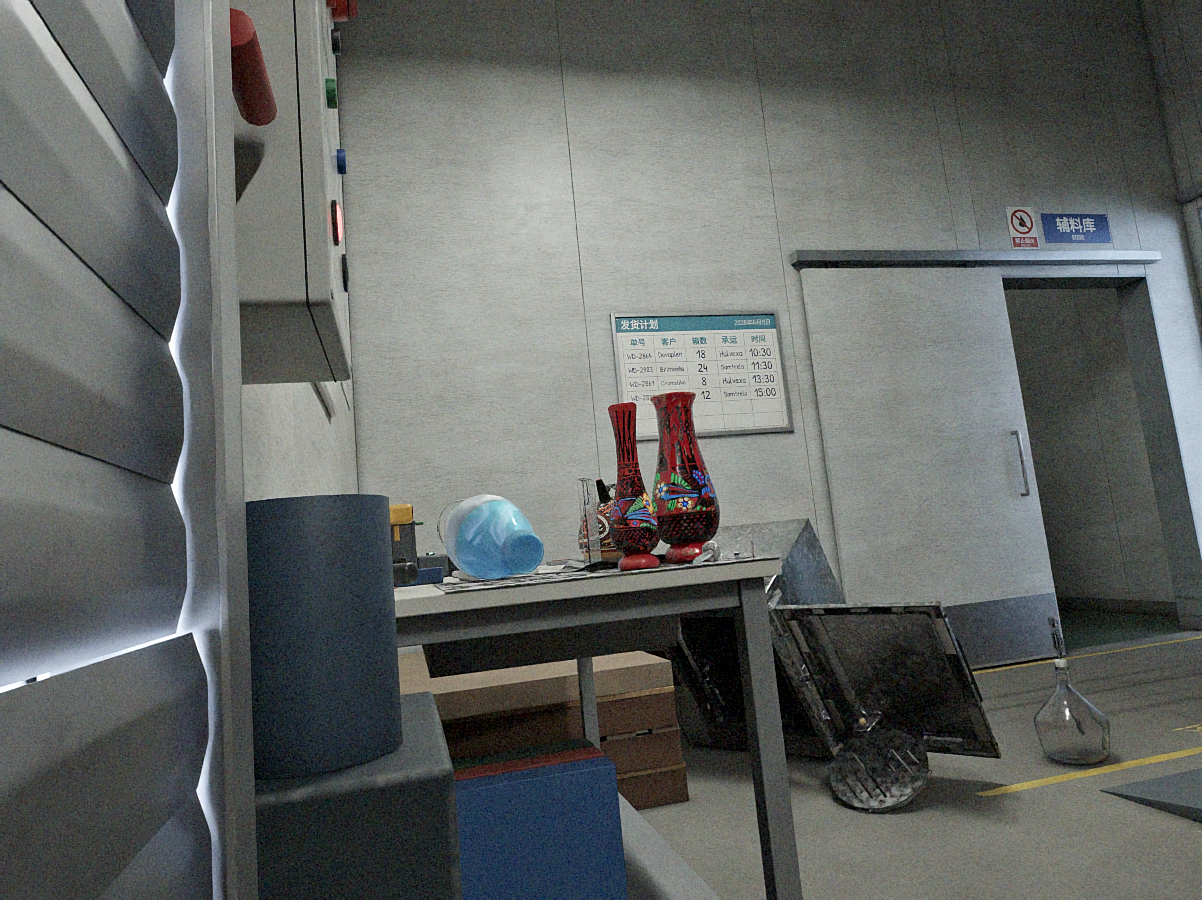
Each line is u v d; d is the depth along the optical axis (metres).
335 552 0.606
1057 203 4.966
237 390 0.460
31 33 0.281
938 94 4.873
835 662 2.645
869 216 4.609
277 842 0.529
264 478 1.085
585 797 1.174
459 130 4.080
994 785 2.469
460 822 1.127
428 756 0.596
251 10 0.655
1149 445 5.075
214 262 0.429
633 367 4.098
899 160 4.724
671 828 2.368
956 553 4.329
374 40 4.046
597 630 1.507
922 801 2.391
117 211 0.360
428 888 0.547
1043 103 5.068
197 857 0.395
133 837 0.318
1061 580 6.340
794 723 2.933
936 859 1.981
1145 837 1.992
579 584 1.098
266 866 0.526
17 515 0.249
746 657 1.170
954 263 4.680
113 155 0.359
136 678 0.333
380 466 3.722
